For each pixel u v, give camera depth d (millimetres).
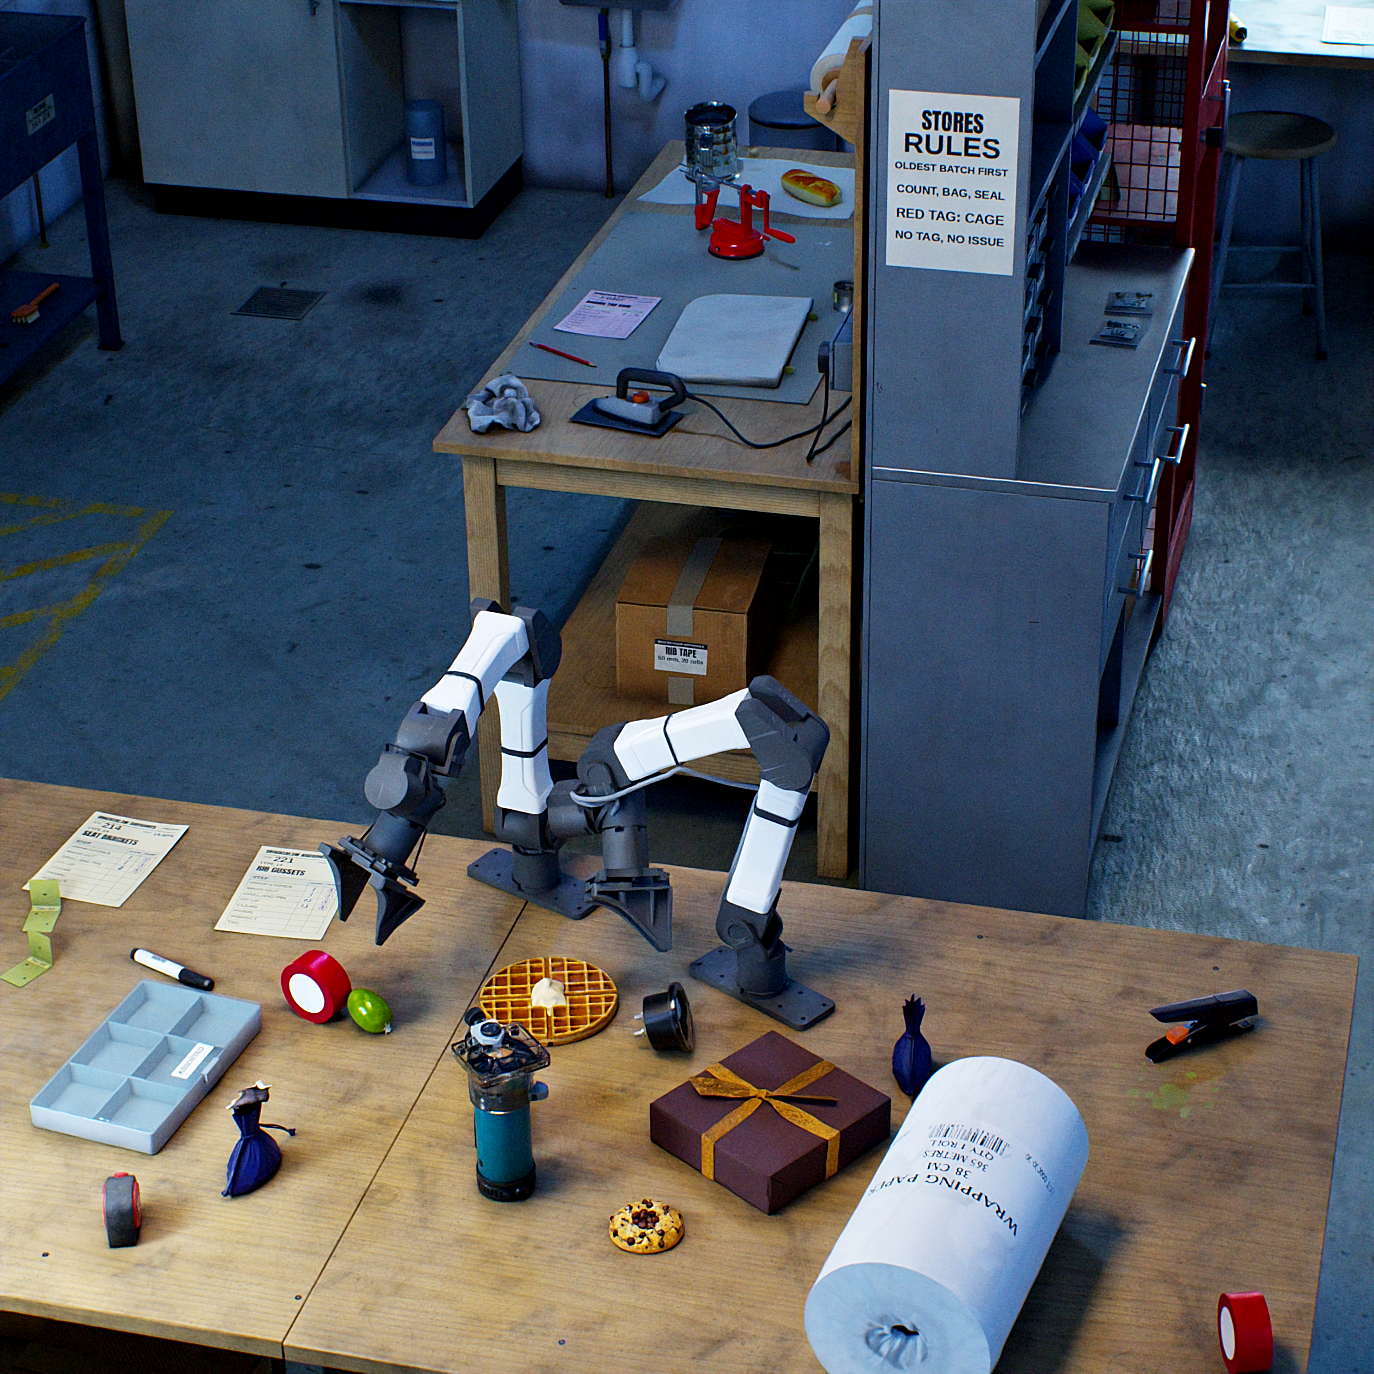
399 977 3966
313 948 4027
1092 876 5710
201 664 6478
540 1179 3600
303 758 6132
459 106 8893
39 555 6936
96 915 4103
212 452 7404
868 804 5532
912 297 5022
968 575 5249
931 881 5579
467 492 5509
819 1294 3205
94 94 8954
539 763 4015
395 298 8242
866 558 5284
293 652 6518
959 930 4040
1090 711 5319
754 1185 3533
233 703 6330
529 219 8745
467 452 5422
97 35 8928
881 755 5474
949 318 5024
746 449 5379
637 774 3777
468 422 5497
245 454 7391
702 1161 3591
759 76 8627
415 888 4149
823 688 5519
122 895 4142
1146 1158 3616
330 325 8085
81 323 8123
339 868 3740
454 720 3727
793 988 3912
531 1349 3343
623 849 3812
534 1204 3560
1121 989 3917
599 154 8871
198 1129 3693
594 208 8814
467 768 6088
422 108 8545
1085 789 5399
